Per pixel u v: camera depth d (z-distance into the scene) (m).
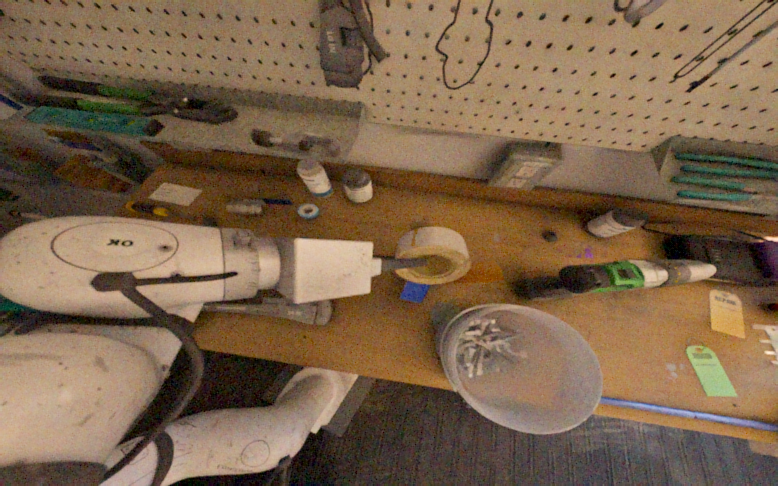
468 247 0.540
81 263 0.102
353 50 0.261
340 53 0.266
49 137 0.463
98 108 0.379
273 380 1.177
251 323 0.461
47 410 0.077
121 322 0.143
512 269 0.518
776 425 0.389
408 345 0.447
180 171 0.630
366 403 1.139
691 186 0.341
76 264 0.101
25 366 0.078
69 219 0.111
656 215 0.561
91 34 0.326
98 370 0.091
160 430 0.121
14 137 0.676
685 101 0.297
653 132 0.346
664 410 0.393
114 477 0.193
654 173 0.449
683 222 0.573
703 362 0.439
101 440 0.090
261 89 0.373
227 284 0.144
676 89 0.285
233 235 0.154
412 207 0.588
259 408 0.298
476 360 0.413
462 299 0.487
